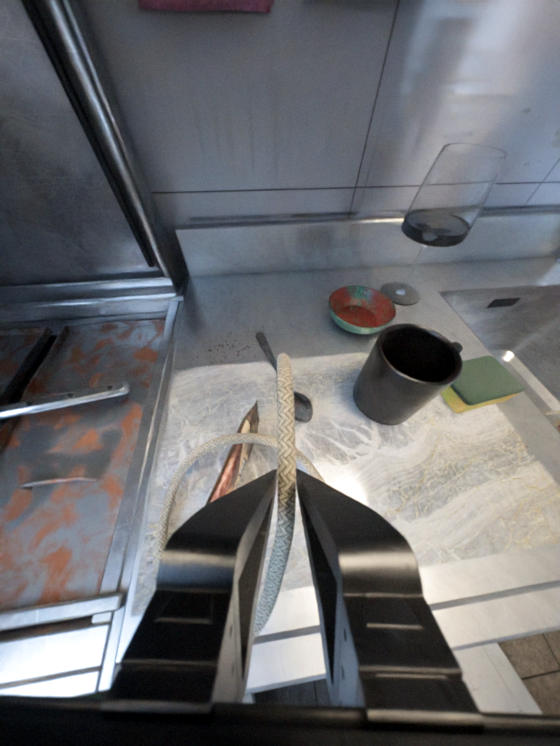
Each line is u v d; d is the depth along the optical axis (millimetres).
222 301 466
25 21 238
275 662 188
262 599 146
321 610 76
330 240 489
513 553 235
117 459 358
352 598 53
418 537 240
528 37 318
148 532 240
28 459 356
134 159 347
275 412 322
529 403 337
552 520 251
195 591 55
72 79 270
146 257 431
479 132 394
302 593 215
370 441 299
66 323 509
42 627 227
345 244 500
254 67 311
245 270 521
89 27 266
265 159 389
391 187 444
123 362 469
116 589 223
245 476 273
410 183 443
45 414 400
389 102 352
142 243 412
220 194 420
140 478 281
